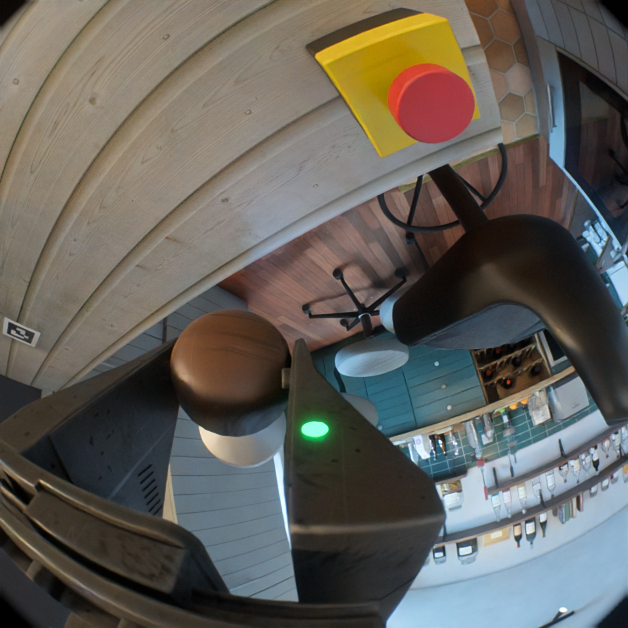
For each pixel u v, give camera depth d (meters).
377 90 0.114
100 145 0.147
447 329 0.524
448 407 1.822
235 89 0.145
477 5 0.427
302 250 1.469
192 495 0.873
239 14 0.099
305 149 0.196
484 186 1.217
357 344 1.528
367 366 1.675
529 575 1.090
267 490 1.199
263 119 0.169
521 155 1.036
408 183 1.179
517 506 1.669
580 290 0.326
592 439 1.482
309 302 1.907
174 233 0.241
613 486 1.142
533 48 0.492
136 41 0.093
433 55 0.095
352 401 1.756
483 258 0.444
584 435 1.556
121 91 0.120
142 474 0.071
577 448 1.542
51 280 0.242
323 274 1.672
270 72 0.139
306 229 0.270
